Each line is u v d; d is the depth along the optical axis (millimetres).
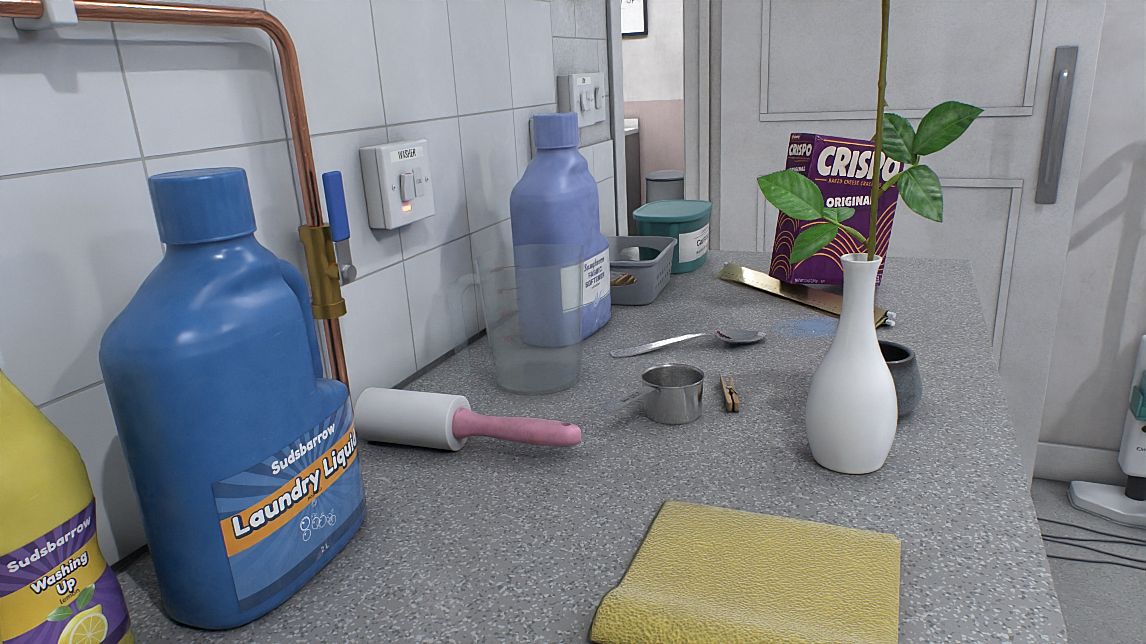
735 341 933
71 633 432
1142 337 2026
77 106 518
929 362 862
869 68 2070
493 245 1063
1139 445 2048
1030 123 1928
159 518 471
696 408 750
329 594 526
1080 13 1813
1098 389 2182
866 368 614
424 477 675
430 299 929
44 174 502
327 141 744
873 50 2052
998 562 519
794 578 506
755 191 2324
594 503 619
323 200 745
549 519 600
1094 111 1983
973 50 1941
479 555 560
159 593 538
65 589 430
